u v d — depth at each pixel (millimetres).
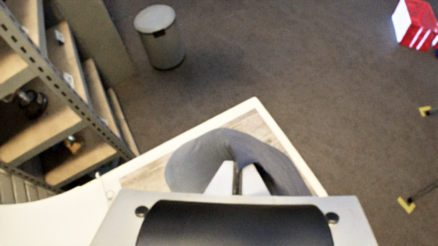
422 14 1682
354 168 1304
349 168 1307
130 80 1717
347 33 1750
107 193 588
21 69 548
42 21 683
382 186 1239
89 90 1222
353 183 1268
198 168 305
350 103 1485
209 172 295
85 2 1149
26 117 817
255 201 110
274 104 1529
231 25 1869
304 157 1363
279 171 229
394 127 1383
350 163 1319
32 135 795
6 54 587
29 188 881
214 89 1616
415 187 1207
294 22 1835
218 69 1686
